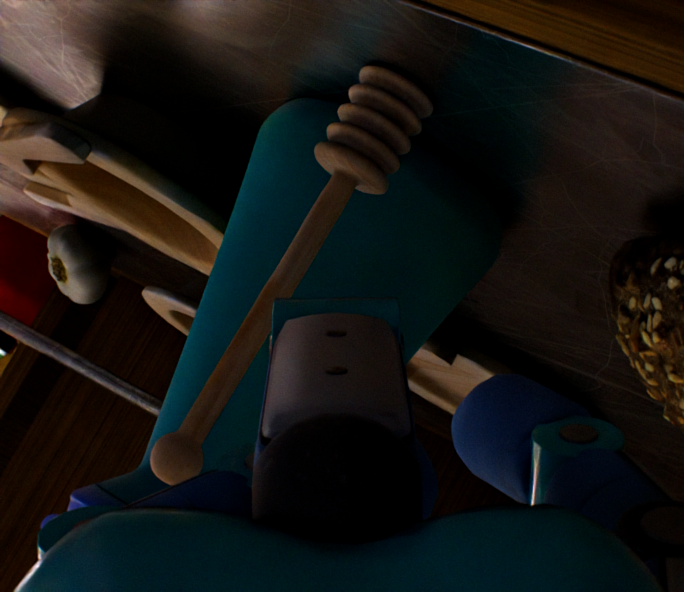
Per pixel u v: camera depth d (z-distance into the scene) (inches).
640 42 9.98
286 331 5.93
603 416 21.54
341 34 12.81
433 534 4.39
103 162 17.86
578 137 12.04
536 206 14.29
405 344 14.72
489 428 8.08
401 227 14.16
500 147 13.29
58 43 18.50
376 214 14.11
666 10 9.96
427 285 14.49
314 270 14.13
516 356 20.98
